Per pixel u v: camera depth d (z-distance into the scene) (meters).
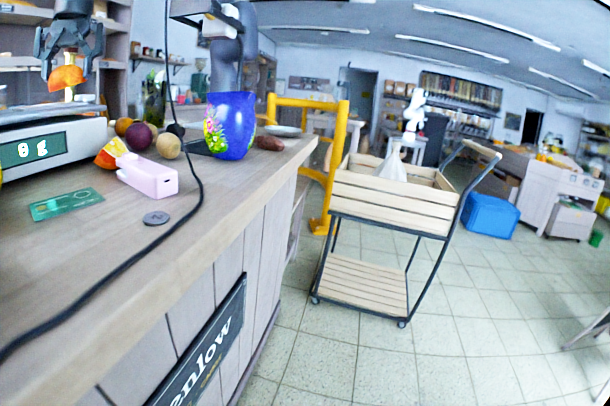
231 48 0.710
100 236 0.181
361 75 7.857
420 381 0.683
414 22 3.015
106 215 0.215
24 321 0.083
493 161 0.671
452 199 0.782
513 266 1.348
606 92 1.777
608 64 1.139
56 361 0.071
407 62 5.195
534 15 1.423
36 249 0.142
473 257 1.546
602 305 0.584
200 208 0.257
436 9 2.138
